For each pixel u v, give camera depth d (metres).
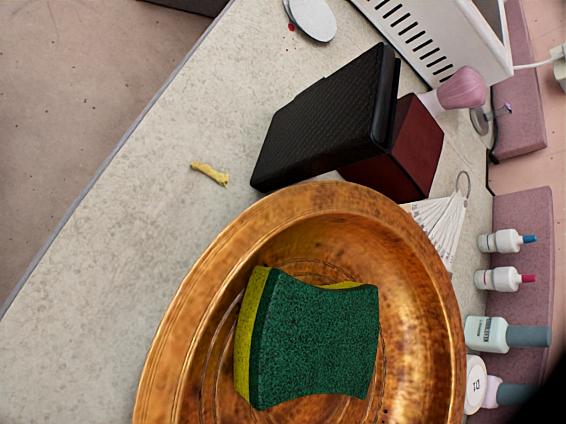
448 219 0.306
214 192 0.202
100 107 1.031
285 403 0.185
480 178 0.395
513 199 0.376
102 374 0.146
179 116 0.203
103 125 1.022
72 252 0.154
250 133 0.227
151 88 1.138
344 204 0.190
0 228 0.810
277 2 0.279
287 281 0.169
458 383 0.206
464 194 0.362
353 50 0.318
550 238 0.312
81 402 0.138
